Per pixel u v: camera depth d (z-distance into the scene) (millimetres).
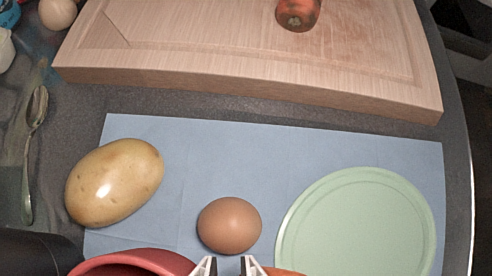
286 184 214
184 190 211
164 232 201
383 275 187
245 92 229
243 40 215
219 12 225
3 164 213
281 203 210
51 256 140
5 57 231
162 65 207
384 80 208
